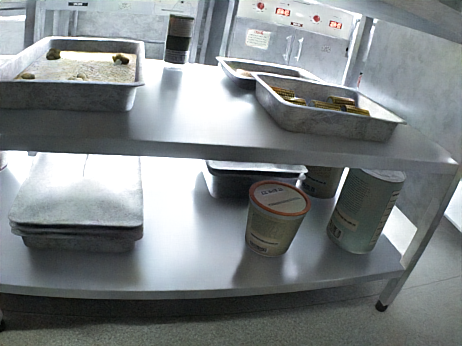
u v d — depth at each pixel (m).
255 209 0.860
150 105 0.708
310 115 0.685
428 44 0.921
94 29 2.523
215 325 0.912
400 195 1.053
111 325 0.837
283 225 0.845
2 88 0.540
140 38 2.660
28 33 0.915
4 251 0.716
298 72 1.198
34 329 0.753
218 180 1.069
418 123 0.981
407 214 1.016
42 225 0.715
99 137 0.538
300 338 0.913
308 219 1.103
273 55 2.174
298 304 1.032
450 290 1.172
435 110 0.910
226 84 0.968
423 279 1.217
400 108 1.061
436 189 0.903
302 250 0.958
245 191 1.117
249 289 0.804
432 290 1.163
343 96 0.941
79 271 0.732
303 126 0.697
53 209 0.745
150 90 0.801
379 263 0.955
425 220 0.887
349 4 0.799
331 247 0.991
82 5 1.747
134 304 0.919
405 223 1.579
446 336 0.955
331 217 1.041
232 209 1.078
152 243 0.872
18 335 0.719
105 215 0.770
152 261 0.815
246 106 0.814
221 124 0.680
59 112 0.600
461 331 0.976
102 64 0.864
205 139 0.602
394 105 1.089
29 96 0.565
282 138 0.673
